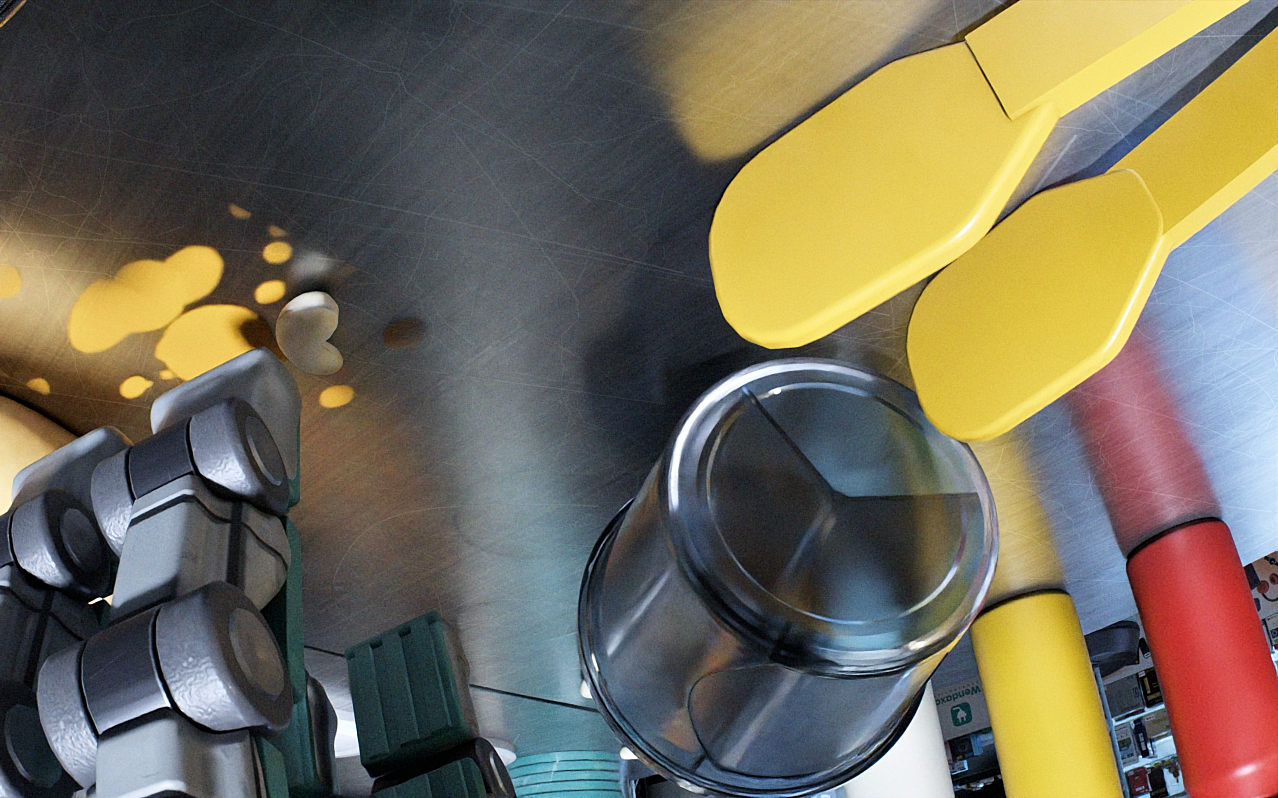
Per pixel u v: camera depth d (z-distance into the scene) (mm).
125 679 69
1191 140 166
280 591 96
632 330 232
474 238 199
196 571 84
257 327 215
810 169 172
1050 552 395
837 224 163
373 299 212
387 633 163
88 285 195
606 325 229
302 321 200
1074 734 392
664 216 199
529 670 450
